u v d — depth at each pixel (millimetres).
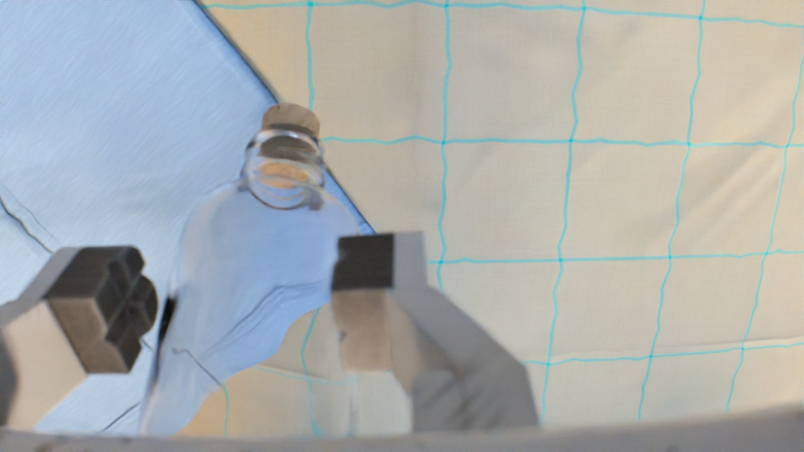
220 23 213
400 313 74
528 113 231
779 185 247
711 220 251
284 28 215
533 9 218
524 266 253
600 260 254
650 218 249
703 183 245
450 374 62
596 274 256
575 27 221
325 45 218
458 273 252
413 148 233
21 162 221
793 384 287
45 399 82
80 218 231
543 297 259
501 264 252
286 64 220
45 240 232
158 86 215
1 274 235
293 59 219
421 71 223
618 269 256
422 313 72
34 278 85
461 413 57
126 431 267
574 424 284
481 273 253
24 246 231
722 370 279
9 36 205
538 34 221
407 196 240
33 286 83
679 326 268
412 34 219
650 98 231
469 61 223
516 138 234
